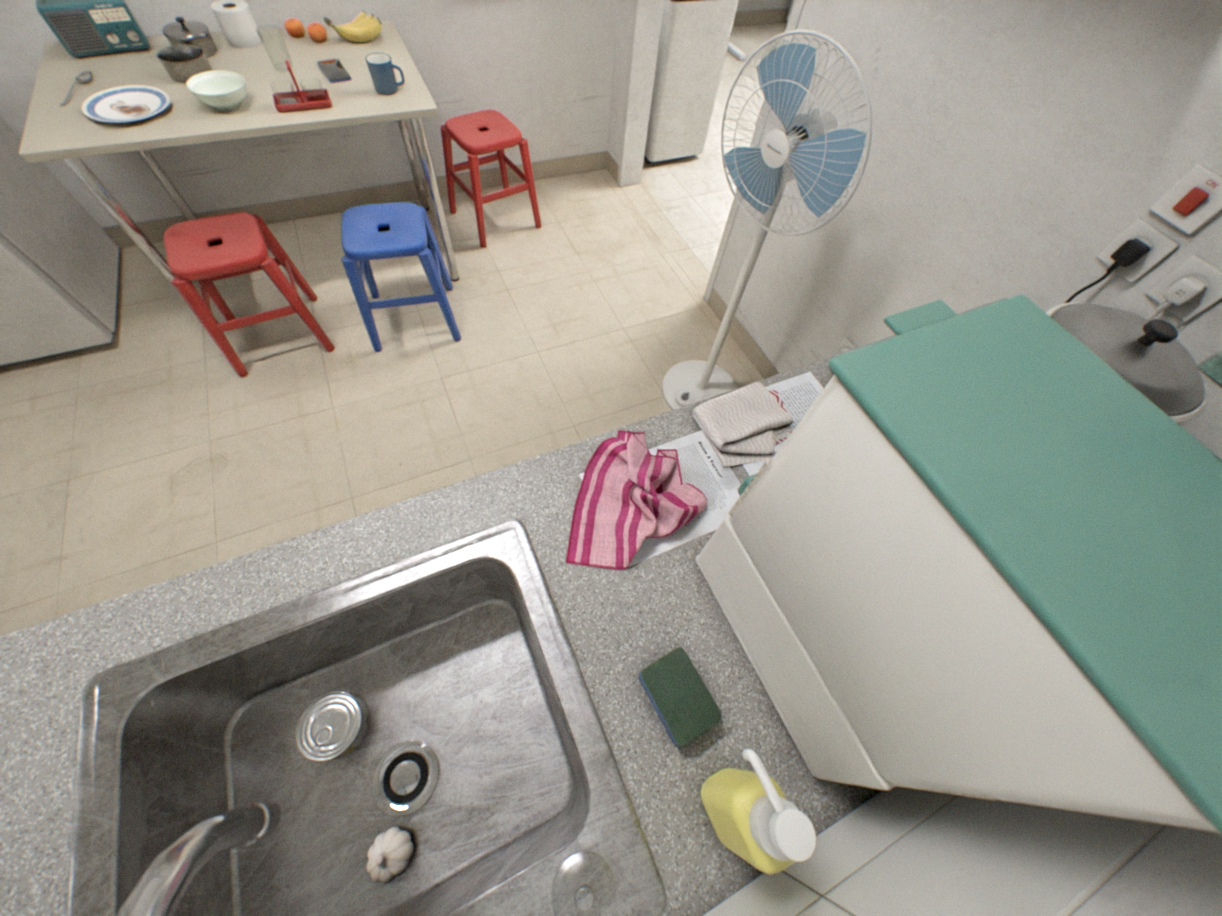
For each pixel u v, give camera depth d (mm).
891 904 376
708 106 2676
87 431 1668
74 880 477
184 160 1979
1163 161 839
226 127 1420
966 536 285
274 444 1707
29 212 1621
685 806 557
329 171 2228
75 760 528
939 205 1198
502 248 2359
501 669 765
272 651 633
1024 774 302
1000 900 325
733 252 1992
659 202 2680
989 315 374
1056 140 958
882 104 1246
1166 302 870
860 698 437
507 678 759
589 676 617
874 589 373
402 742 703
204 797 618
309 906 607
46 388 1738
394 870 607
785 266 1747
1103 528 283
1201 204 807
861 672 423
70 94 1420
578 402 1923
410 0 1878
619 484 747
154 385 1785
